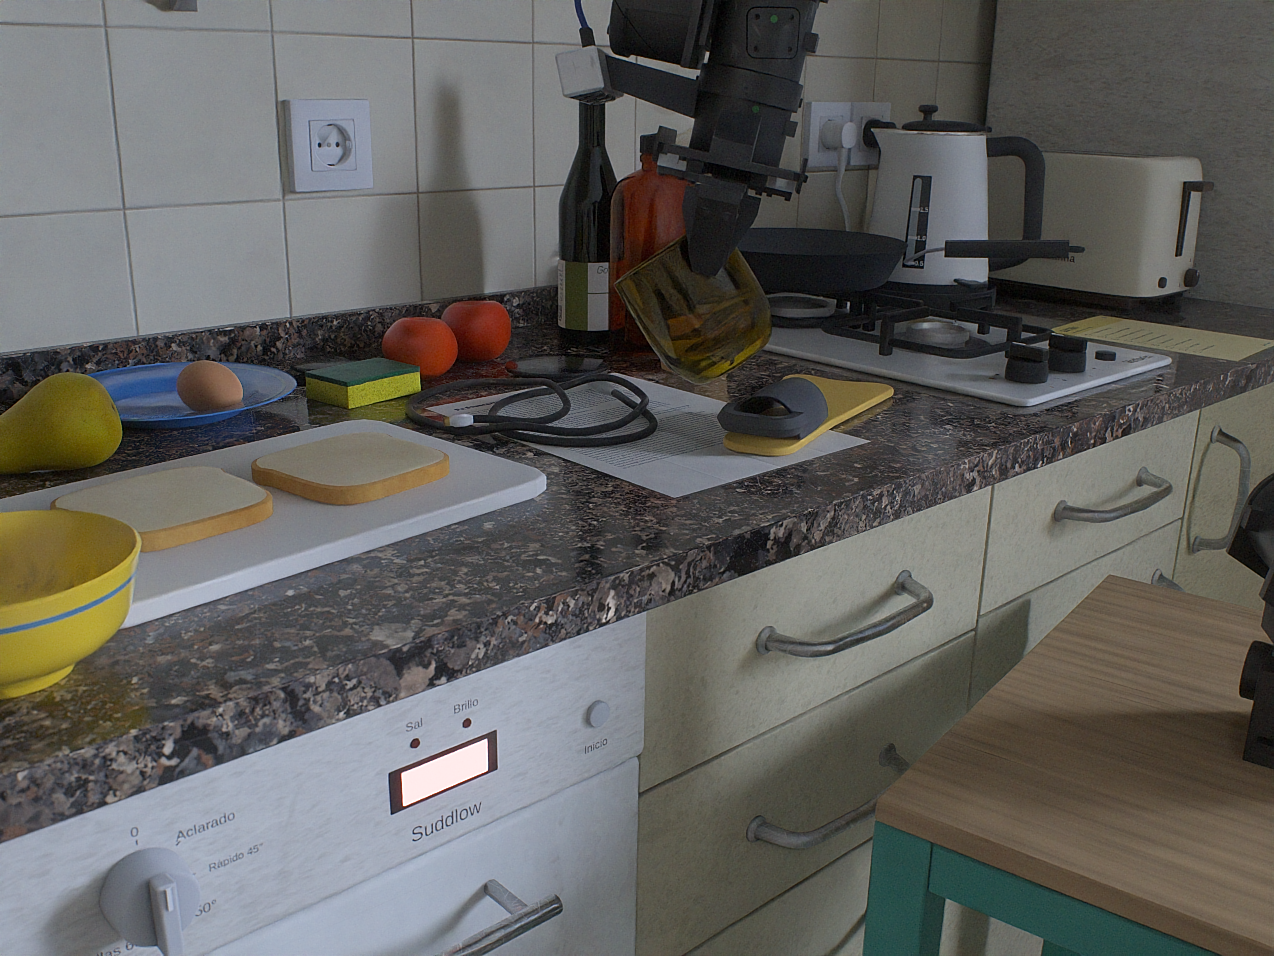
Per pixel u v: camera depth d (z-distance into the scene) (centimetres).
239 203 111.6
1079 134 172.2
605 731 73.8
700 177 68.2
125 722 50.8
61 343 103.8
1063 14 170.4
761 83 70.4
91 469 83.6
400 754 63.4
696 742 82.2
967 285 143.7
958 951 118.5
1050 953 117.9
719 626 80.9
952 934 116.6
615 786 76.3
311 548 66.9
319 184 115.2
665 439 92.6
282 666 55.9
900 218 147.8
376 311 121.9
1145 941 65.6
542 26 129.2
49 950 52.7
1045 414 101.9
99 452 81.6
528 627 63.7
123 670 55.2
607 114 138.0
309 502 74.1
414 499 75.0
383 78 118.2
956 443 93.1
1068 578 114.8
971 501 99.2
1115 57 166.1
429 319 110.8
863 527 82.4
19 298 100.7
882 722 98.1
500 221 131.7
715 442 92.0
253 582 64.3
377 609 62.1
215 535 68.2
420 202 124.4
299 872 60.8
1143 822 71.8
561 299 125.3
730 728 84.4
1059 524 110.9
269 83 110.7
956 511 97.9
